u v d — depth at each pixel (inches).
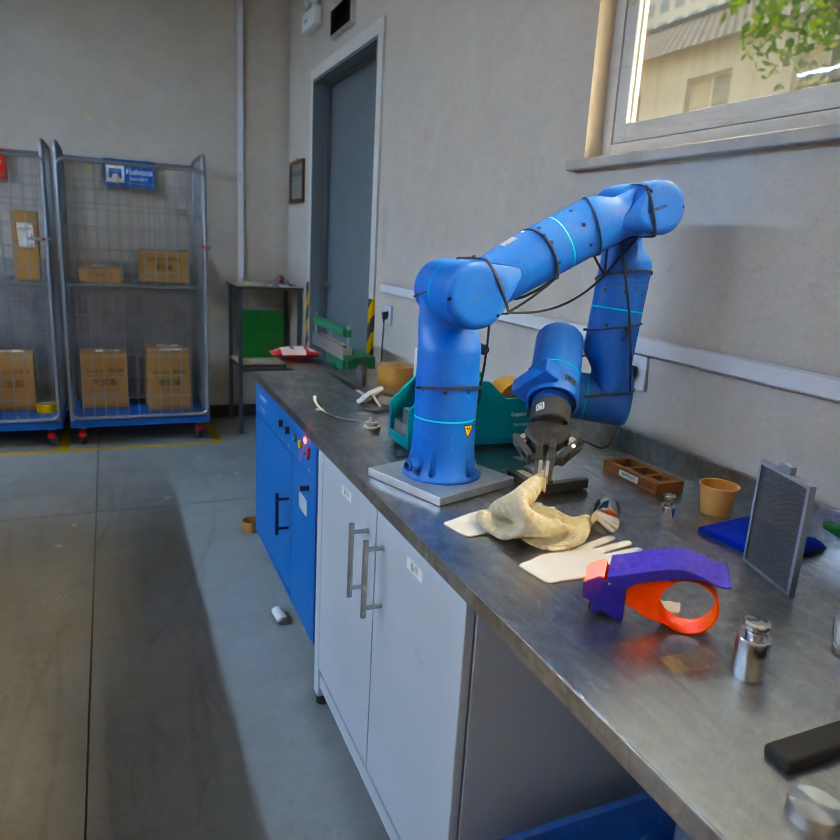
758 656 31.27
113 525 120.91
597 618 36.58
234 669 82.91
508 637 35.40
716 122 58.78
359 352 123.86
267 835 60.25
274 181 186.35
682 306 60.49
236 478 147.50
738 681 31.78
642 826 49.40
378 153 124.18
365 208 143.68
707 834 23.67
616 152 70.16
